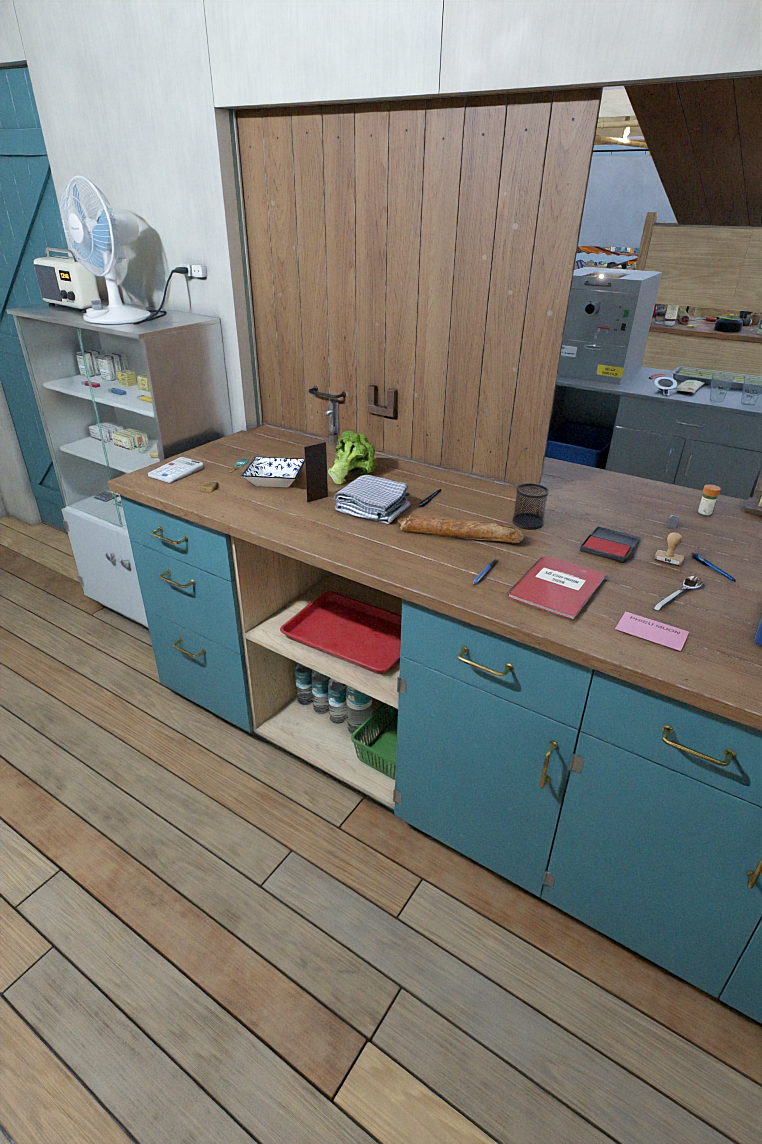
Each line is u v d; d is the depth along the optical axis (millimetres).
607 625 1405
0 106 2558
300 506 1906
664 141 1736
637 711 1354
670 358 4890
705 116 1575
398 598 2266
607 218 8573
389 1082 1492
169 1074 1503
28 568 3423
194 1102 1458
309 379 2323
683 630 1387
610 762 1451
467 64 1534
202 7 1846
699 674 1268
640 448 3442
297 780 2227
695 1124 1435
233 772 2256
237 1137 1407
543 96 1559
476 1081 1495
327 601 2241
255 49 1811
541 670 1448
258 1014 1608
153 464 2177
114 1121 1431
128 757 2313
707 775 1326
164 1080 1493
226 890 1884
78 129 2302
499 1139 1408
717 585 1548
